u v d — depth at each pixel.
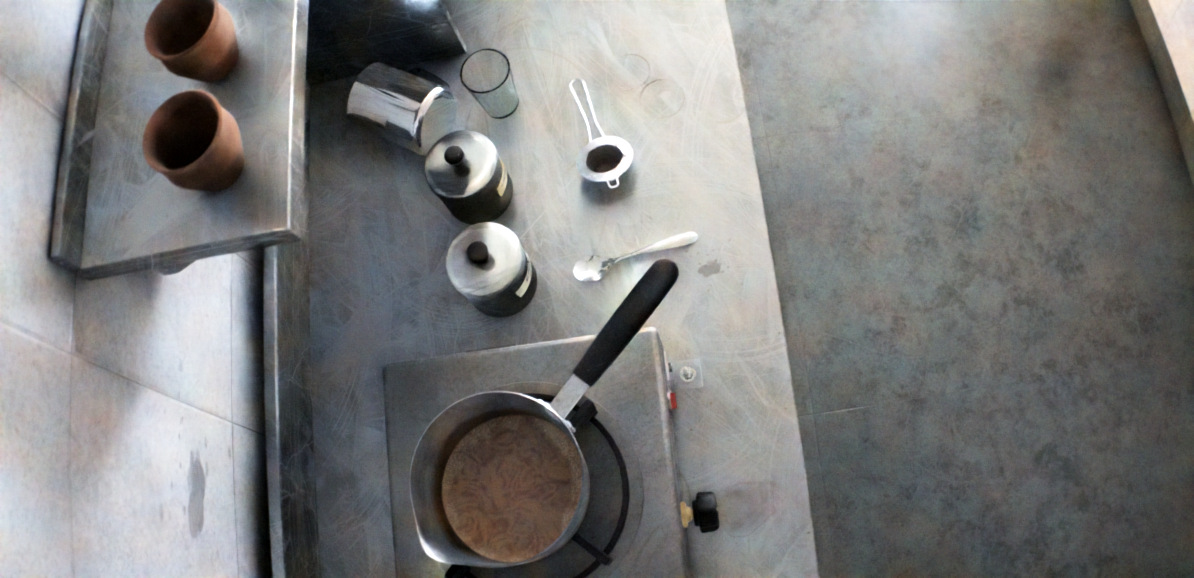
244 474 1.069
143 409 0.882
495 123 1.272
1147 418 1.843
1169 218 1.949
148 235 0.784
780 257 2.061
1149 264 1.930
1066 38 2.102
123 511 0.817
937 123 2.092
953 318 1.970
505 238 1.120
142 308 0.907
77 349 0.787
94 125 0.825
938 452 1.900
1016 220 2.005
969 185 2.042
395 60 1.303
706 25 1.267
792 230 2.074
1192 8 1.771
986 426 1.898
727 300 1.161
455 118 1.283
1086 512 1.814
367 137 1.296
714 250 1.181
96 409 0.803
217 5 0.753
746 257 1.172
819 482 1.922
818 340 2.001
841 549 1.878
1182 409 1.833
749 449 1.109
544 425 0.980
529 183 1.241
